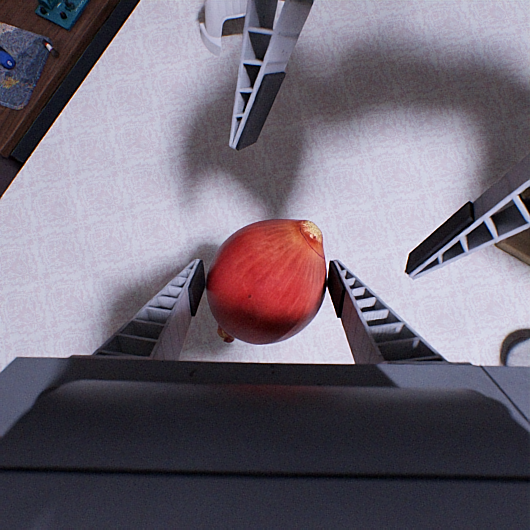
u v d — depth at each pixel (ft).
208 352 1.381
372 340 0.361
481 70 1.481
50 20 2.054
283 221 0.543
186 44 1.544
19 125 2.009
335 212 1.430
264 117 0.445
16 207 1.481
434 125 1.460
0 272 1.450
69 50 2.049
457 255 0.374
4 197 1.488
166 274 1.424
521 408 0.205
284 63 0.400
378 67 1.499
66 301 1.425
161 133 1.498
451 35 1.505
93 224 1.460
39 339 1.410
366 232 1.416
